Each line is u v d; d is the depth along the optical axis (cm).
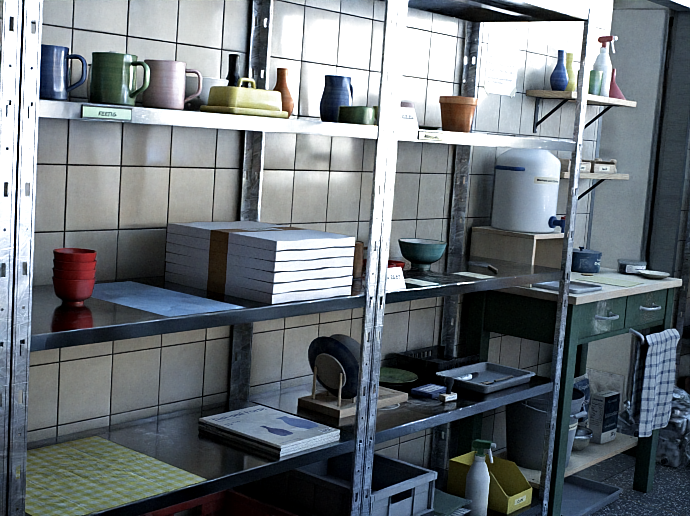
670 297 404.1
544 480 340.0
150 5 246.7
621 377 531.9
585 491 407.8
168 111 196.5
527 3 291.8
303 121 225.8
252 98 220.7
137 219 252.0
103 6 236.5
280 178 288.9
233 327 280.7
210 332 275.8
